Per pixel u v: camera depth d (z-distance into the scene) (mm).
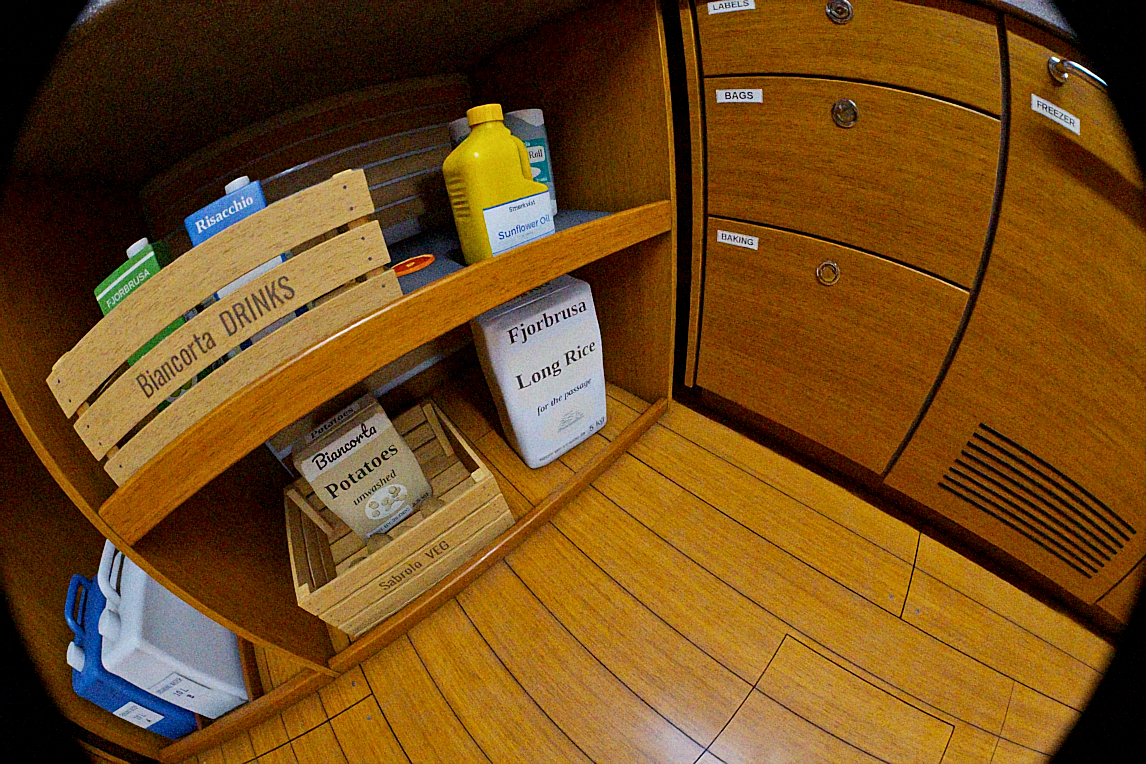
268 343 248
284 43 228
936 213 244
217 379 215
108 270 190
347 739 299
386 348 312
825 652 345
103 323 107
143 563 143
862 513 510
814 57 255
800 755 233
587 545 591
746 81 344
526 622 486
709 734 303
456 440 642
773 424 687
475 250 426
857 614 371
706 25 324
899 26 143
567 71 521
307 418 782
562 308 606
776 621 413
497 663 432
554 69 537
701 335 664
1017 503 223
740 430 749
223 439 213
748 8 266
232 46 160
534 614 497
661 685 378
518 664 429
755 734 284
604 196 642
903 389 380
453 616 499
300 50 270
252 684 312
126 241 242
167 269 151
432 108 702
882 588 385
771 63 302
